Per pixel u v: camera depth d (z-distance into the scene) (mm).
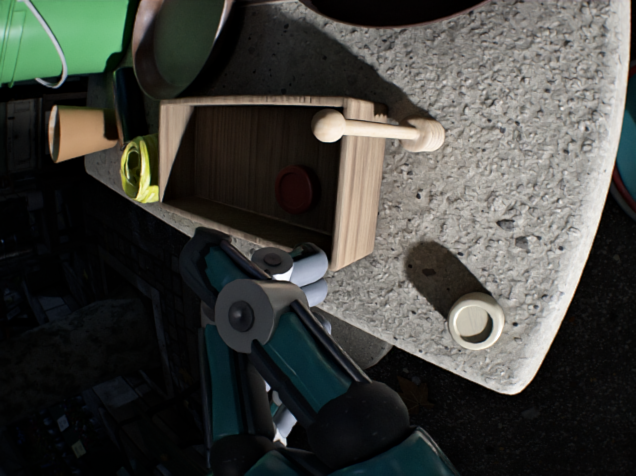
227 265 59
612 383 731
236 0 282
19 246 2457
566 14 147
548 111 170
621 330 710
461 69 194
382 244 250
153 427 1496
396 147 230
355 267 267
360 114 201
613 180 597
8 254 2354
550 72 163
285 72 268
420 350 250
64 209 3022
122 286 2283
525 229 192
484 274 212
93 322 1968
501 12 170
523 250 195
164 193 324
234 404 54
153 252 1950
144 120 403
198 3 304
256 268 59
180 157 329
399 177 233
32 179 2828
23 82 1957
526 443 912
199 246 60
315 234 268
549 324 193
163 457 1459
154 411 1637
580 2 139
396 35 212
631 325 690
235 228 267
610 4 128
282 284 58
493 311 201
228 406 54
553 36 156
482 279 213
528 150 182
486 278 211
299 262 86
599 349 753
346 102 193
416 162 224
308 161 266
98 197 2366
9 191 2411
